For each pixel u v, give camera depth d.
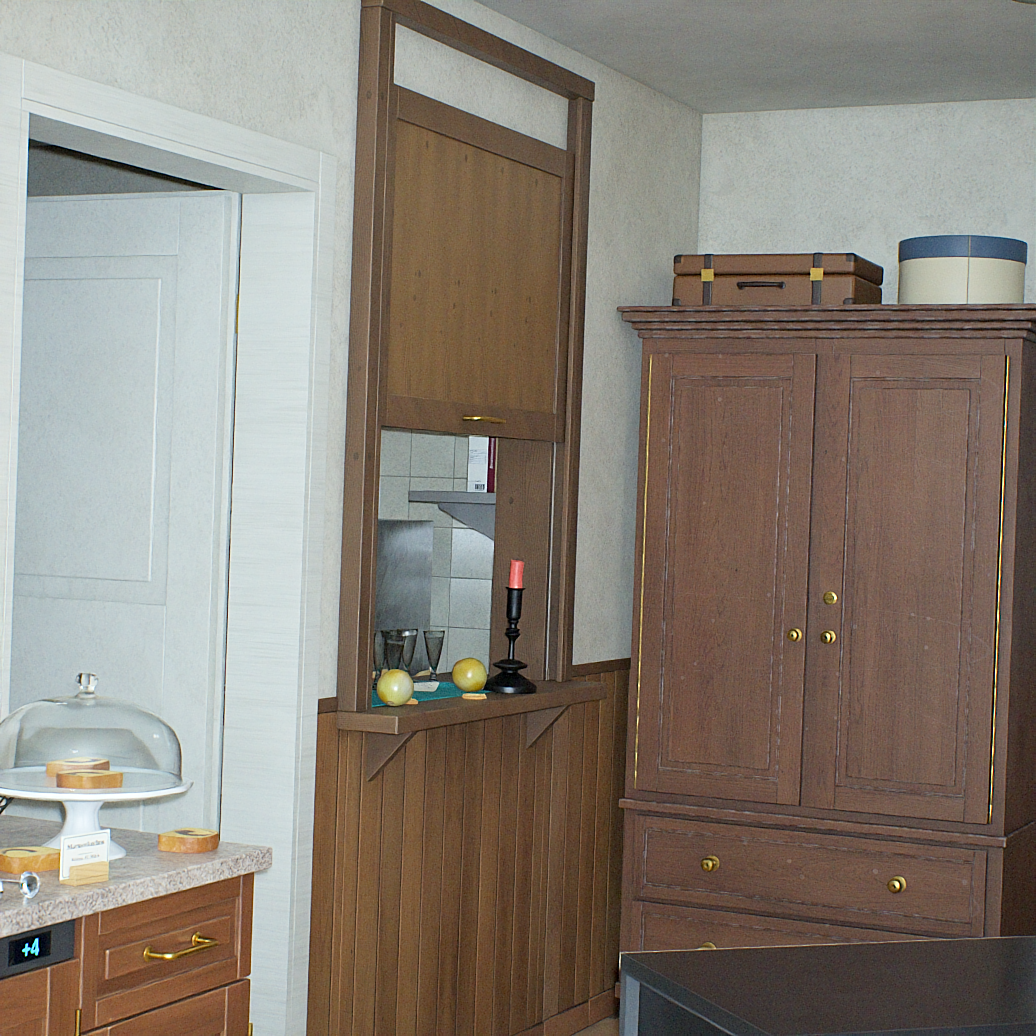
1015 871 5.490
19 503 4.633
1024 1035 2.694
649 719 5.746
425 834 4.882
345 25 4.445
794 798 5.569
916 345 5.461
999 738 5.361
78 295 4.569
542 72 5.177
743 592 5.636
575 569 5.470
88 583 4.560
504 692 5.034
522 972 5.376
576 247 5.407
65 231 4.578
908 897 5.444
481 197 4.978
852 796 5.502
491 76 5.055
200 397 4.425
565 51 5.421
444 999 4.996
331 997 4.527
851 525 5.516
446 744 4.963
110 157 3.975
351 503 4.494
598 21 5.128
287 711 4.348
